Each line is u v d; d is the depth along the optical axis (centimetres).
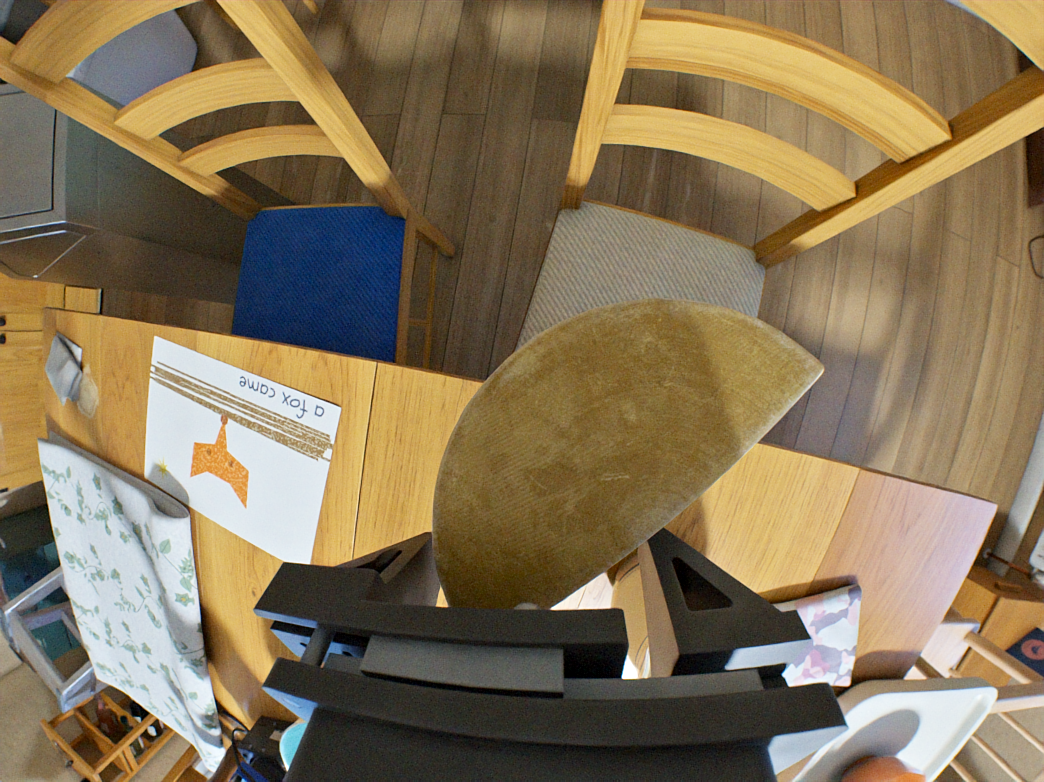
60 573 104.4
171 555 40.5
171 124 38.7
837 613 23.5
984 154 12.3
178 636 44.1
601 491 9.4
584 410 9.9
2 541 108.3
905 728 21.4
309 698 5.8
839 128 64.7
